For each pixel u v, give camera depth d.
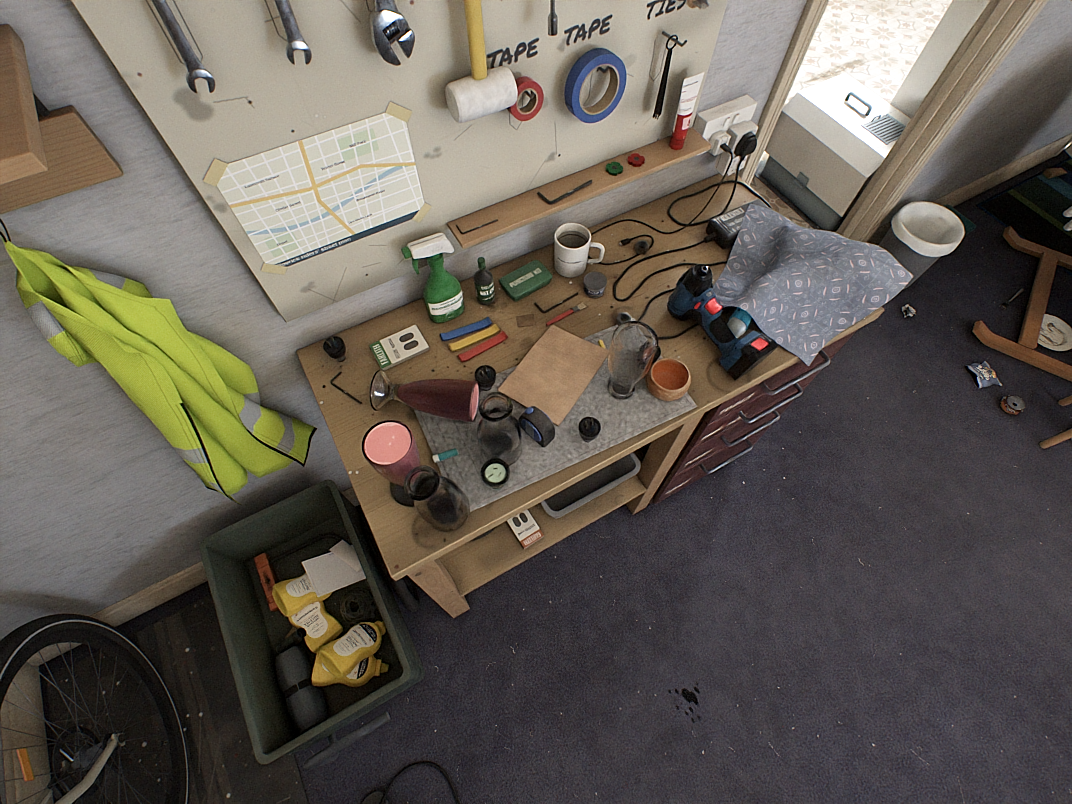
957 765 1.538
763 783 1.518
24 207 0.710
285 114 0.750
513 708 1.607
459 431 1.065
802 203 2.566
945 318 2.291
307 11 0.669
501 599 1.753
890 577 1.785
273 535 1.566
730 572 1.793
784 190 2.625
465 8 0.723
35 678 1.631
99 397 1.006
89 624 1.406
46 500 1.146
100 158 0.693
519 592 1.764
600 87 0.982
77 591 1.473
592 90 0.978
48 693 1.624
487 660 1.668
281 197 0.841
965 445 2.011
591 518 1.608
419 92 0.821
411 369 1.139
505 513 0.991
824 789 1.511
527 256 1.290
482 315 1.207
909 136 1.969
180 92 0.669
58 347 0.788
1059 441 1.948
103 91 0.656
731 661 1.666
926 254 2.134
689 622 1.719
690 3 0.897
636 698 1.619
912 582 1.777
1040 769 1.533
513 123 0.949
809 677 1.645
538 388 1.104
